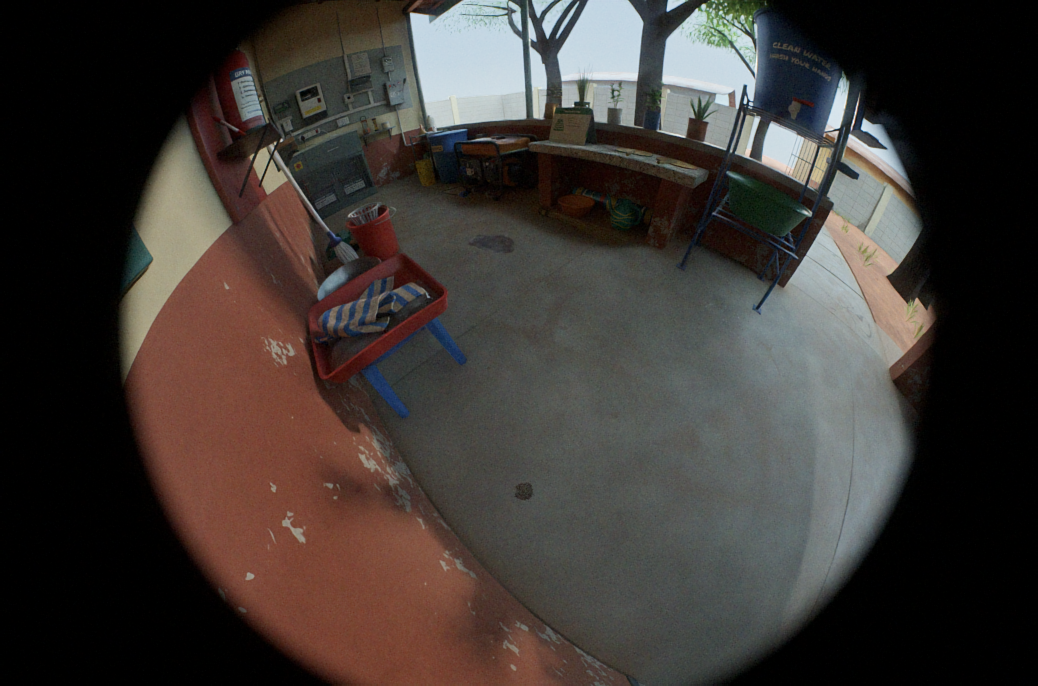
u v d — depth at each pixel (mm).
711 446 528
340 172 2149
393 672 54
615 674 170
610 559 388
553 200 1544
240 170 311
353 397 548
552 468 544
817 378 586
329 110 1582
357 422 465
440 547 338
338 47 1111
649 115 979
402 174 2767
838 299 881
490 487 519
